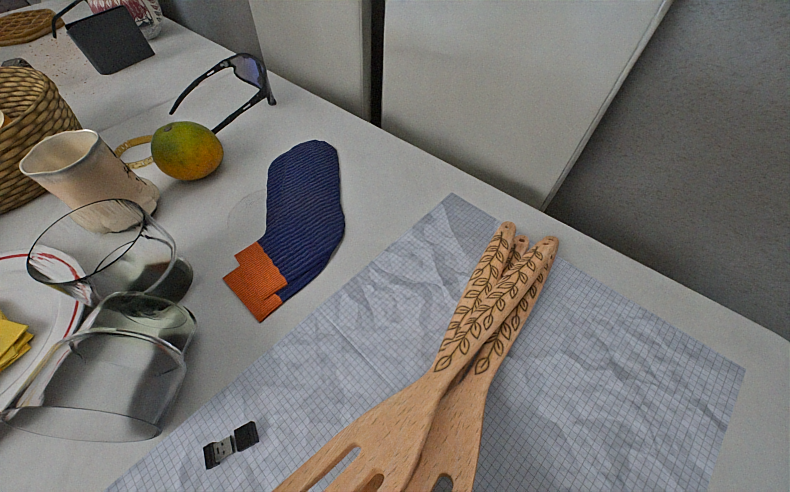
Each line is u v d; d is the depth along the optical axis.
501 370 0.251
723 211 0.559
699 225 0.599
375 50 0.884
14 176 0.360
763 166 0.486
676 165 0.564
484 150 0.645
